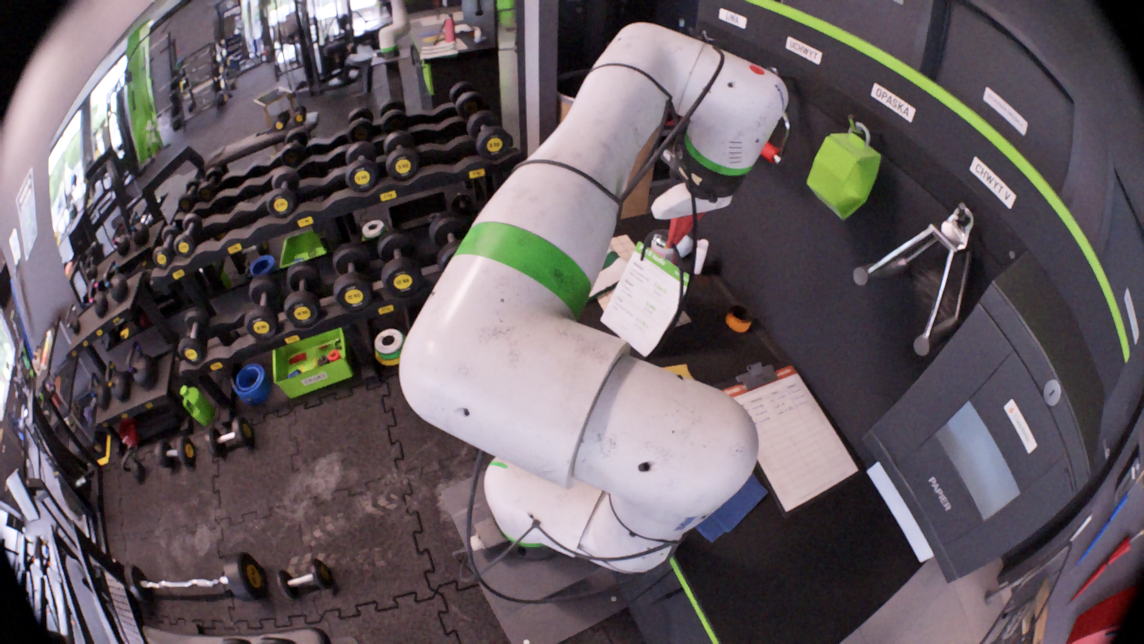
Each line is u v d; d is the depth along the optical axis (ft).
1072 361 0.851
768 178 2.989
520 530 2.195
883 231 2.199
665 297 3.142
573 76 7.259
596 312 3.590
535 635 4.425
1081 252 0.887
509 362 1.028
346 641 4.078
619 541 1.648
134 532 4.047
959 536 1.313
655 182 9.470
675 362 3.307
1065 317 1.003
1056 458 0.791
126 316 4.173
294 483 5.396
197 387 6.197
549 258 1.166
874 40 4.777
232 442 5.647
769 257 3.259
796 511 2.562
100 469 4.400
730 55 1.530
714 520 2.539
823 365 3.002
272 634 2.913
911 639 3.965
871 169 2.028
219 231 5.091
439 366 1.059
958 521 1.323
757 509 2.590
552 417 0.985
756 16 2.427
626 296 3.341
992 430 1.149
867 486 2.654
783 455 2.818
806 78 2.287
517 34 5.556
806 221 2.781
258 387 6.004
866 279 1.882
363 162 5.029
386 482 5.581
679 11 8.708
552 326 1.103
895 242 2.138
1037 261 1.225
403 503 5.416
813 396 3.127
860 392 2.698
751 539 2.464
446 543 5.128
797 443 2.875
